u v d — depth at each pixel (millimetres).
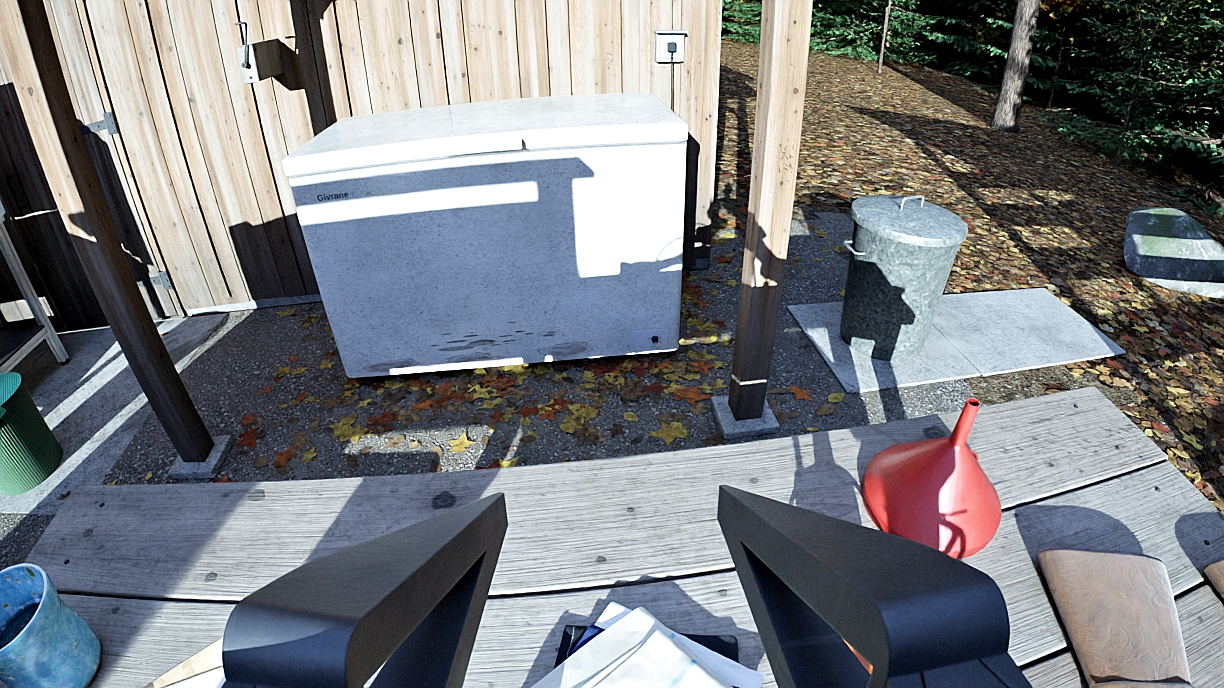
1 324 2223
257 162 2103
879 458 523
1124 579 371
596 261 1822
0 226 1691
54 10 1562
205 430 1593
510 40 2023
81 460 1569
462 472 547
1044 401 613
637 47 2102
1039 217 3440
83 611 372
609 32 2057
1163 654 312
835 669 94
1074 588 376
